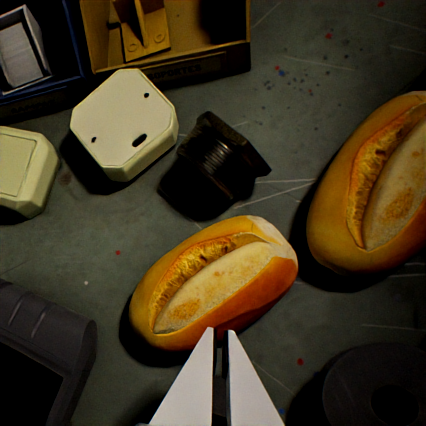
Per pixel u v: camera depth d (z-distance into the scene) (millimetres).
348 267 326
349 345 347
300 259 368
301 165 380
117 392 401
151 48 437
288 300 366
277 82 399
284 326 364
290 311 364
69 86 437
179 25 436
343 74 382
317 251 337
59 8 485
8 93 490
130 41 446
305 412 349
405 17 374
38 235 455
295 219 375
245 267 329
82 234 438
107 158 399
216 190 395
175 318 342
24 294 416
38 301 408
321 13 397
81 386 395
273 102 397
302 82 391
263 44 409
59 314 396
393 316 341
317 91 386
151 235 414
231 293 333
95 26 424
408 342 335
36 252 453
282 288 335
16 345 401
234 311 334
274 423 209
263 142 394
